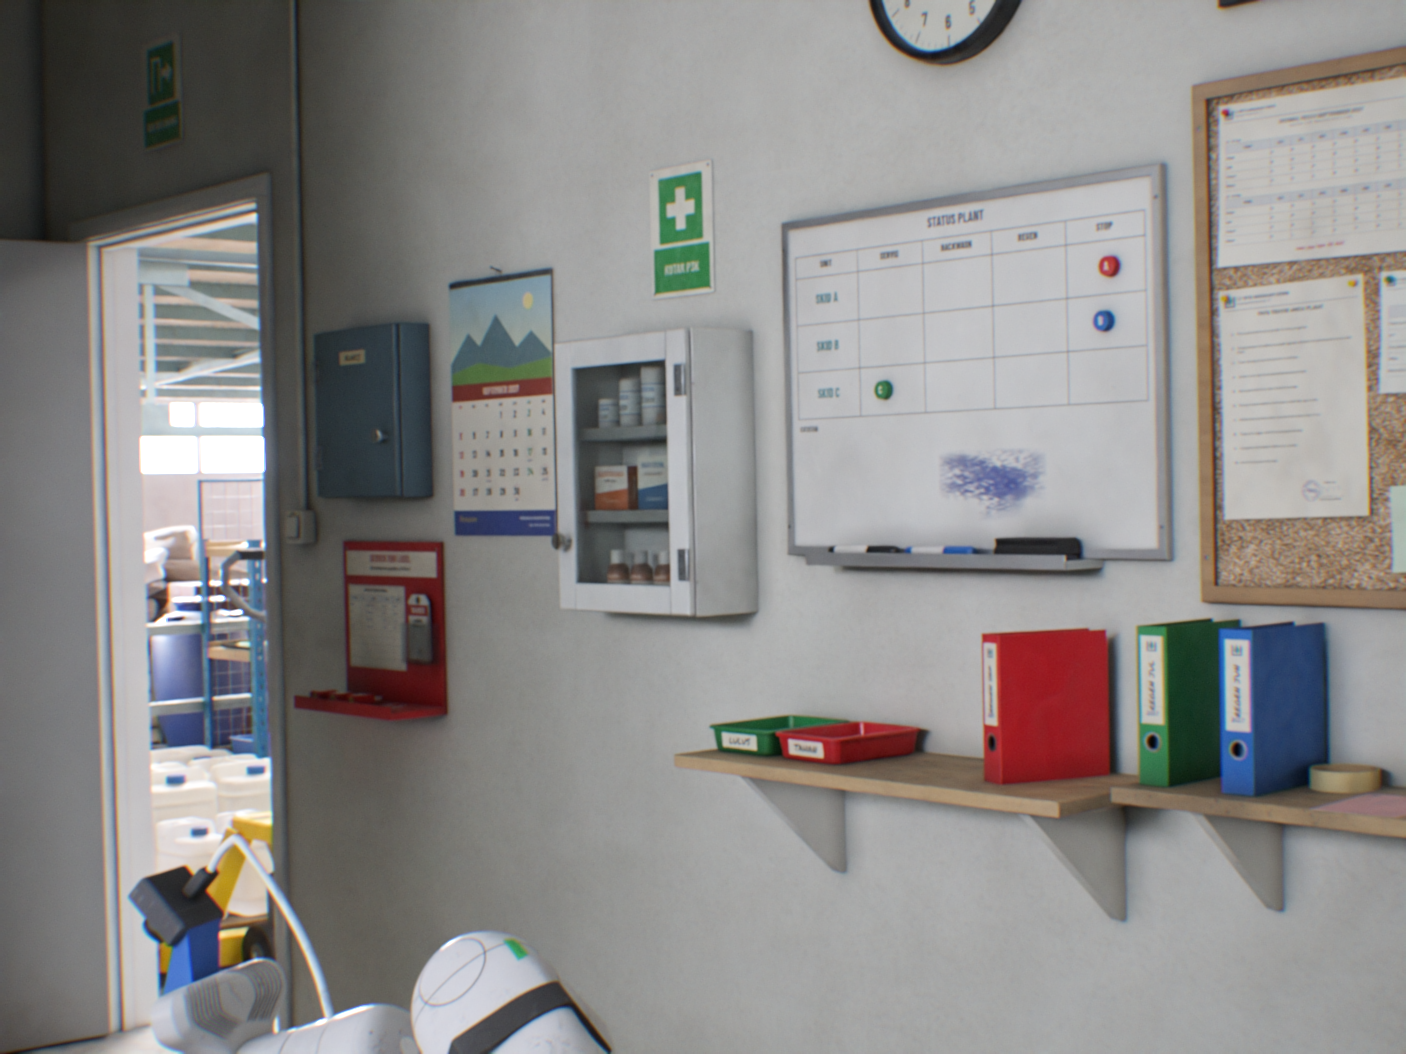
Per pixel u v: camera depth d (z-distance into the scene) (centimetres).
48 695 508.8
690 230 344.8
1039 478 289.7
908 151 308.0
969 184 299.3
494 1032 91.2
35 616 506.8
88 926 515.2
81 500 513.9
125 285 526.2
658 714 355.2
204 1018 101.6
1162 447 273.4
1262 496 262.2
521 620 384.0
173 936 103.3
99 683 516.9
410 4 405.7
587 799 370.8
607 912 367.5
